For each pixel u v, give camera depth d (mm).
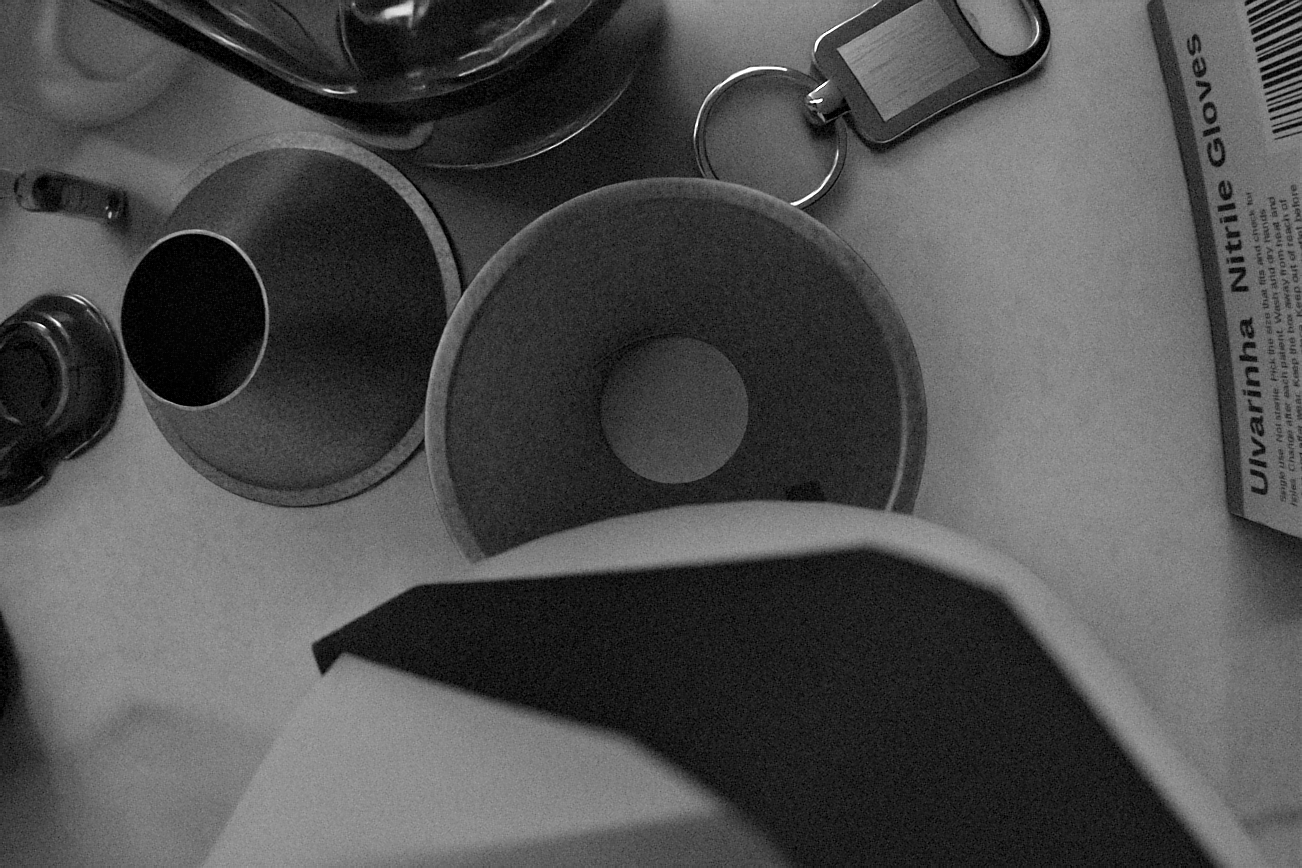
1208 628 177
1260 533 175
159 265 181
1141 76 167
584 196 136
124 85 178
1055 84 169
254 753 191
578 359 166
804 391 159
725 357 177
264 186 157
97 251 182
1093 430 175
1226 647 178
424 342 173
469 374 142
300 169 166
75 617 191
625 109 174
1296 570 175
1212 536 176
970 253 173
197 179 177
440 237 176
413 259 171
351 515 184
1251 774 180
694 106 173
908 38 166
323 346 151
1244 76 139
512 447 154
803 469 159
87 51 178
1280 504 153
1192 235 170
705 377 178
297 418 155
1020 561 178
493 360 146
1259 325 152
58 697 193
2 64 179
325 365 153
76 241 182
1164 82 167
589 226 138
